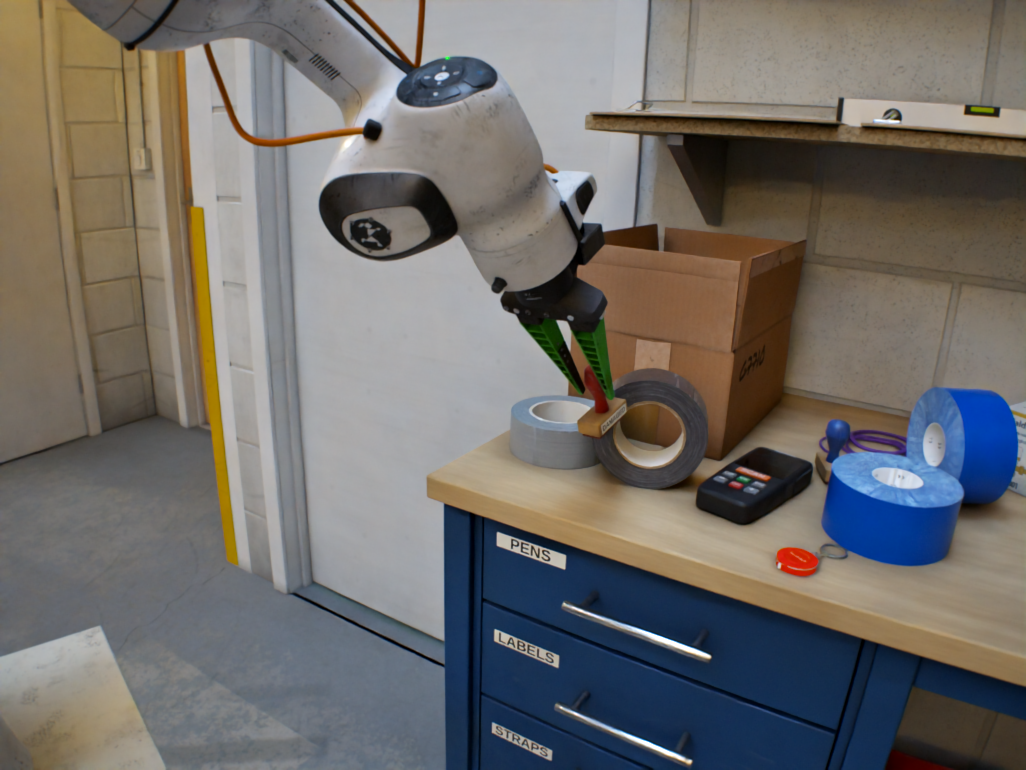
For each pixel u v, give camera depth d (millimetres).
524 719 928
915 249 1054
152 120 2885
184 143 2950
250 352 1939
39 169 2737
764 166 1141
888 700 652
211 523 2493
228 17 470
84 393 3090
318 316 1875
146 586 2113
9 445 2846
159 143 2895
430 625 1952
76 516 2478
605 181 1373
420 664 1860
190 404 3277
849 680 679
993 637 584
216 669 1793
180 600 2060
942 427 806
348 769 1518
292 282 1896
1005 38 917
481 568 898
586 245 663
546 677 888
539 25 1358
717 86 1146
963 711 1178
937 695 1197
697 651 715
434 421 1754
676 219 1240
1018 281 989
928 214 1032
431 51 1498
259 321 1864
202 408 3325
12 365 2801
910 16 973
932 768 1134
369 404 1857
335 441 1962
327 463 2004
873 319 1112
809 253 1143
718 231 1208
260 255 1806
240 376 1989
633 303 941
